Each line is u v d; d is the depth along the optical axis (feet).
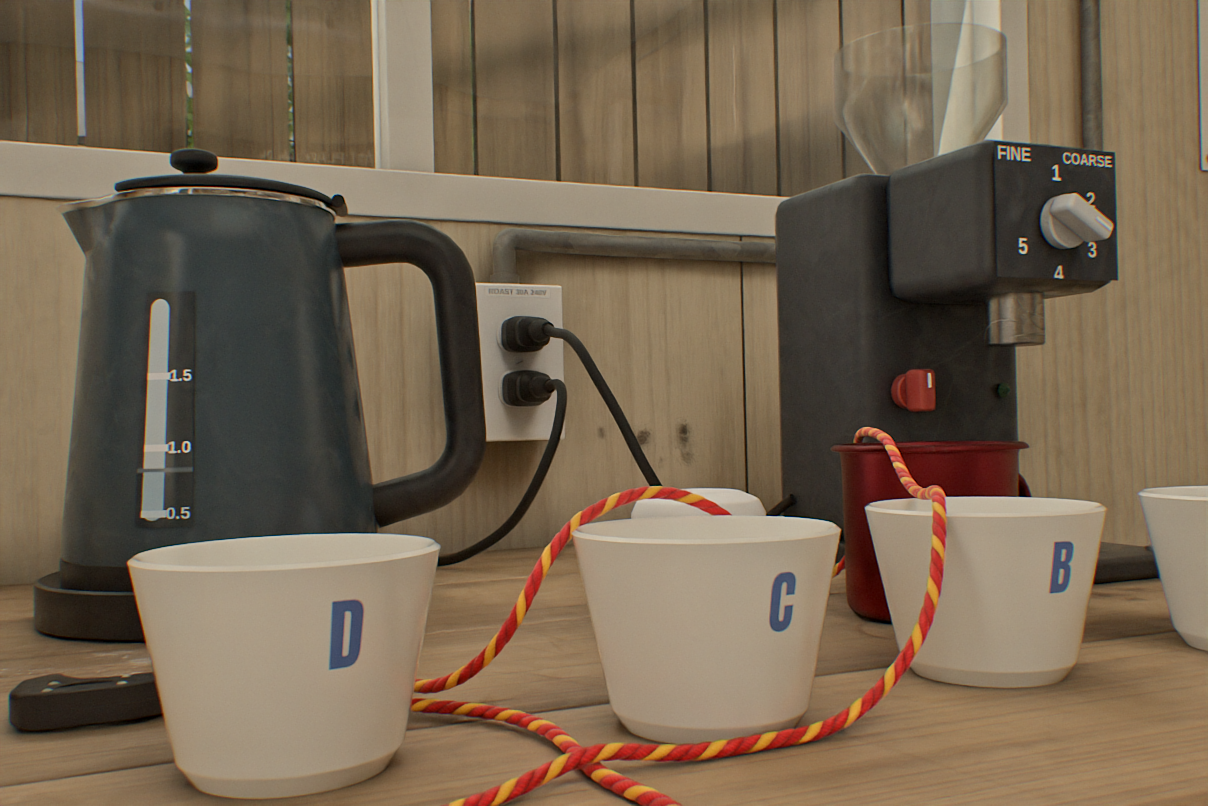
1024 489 1.886
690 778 0.998
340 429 1.910
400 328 2.799
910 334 2.403
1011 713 1.194
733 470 3.168
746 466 3.183
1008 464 1.703
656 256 3.034
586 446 2.991
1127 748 1.065
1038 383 3.622
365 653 0.978
